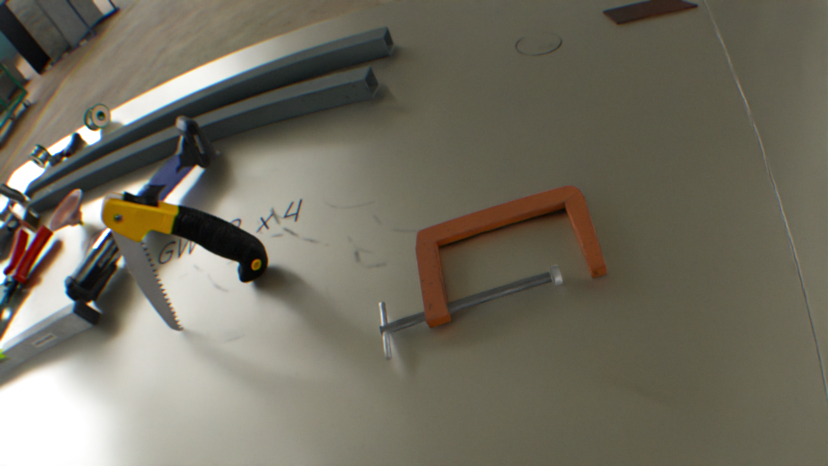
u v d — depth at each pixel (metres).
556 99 0.613
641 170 0.555
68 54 3.467
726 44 0.643
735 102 0.591
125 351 0.542
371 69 0.638
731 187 0.538
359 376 0.491
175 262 0.586
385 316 0.498
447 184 0.571
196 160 0.633
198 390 0.505
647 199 0.538
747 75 0.612
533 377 0.475
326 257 0.550
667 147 0.566
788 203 0.525
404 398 0.478
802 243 0.505
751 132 0.569
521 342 0.488
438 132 0.609
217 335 0.529
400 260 0.537
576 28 0.679
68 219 0.612
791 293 0.485
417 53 0.692
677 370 0.466
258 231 0.581
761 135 0.566
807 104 0.586
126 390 0.519
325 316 0.521
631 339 0.480
